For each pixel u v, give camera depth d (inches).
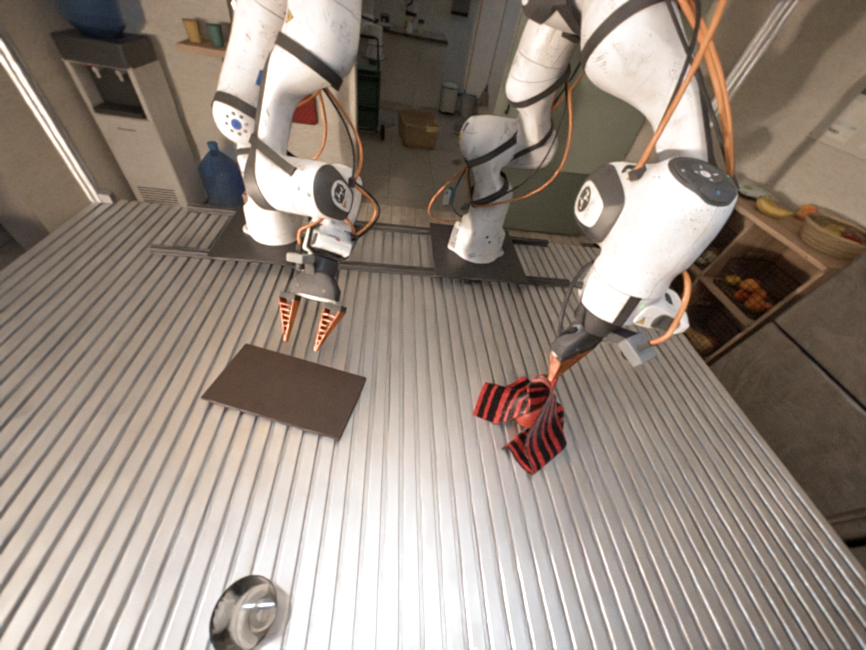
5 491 19.26
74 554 18.11
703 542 23.47
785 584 22.11
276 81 20.67
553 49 24.38
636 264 14.10
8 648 15.33
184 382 25.49
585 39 17.38
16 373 24.01
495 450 25.55
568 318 37.80
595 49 16.91
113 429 22.42
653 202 12.89
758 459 28.64
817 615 21.16
